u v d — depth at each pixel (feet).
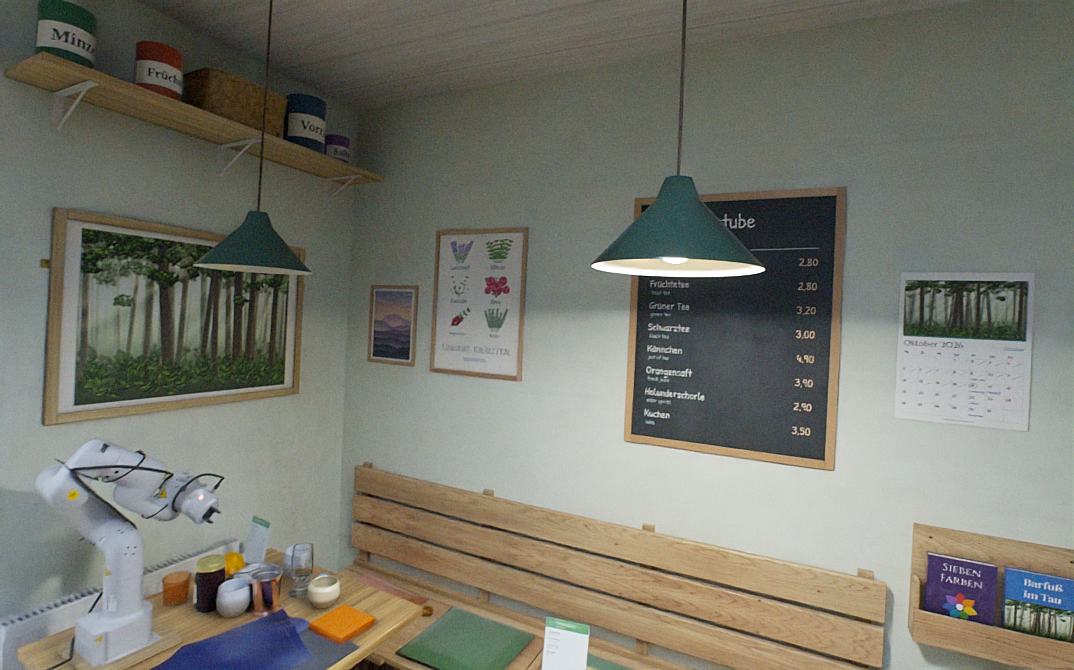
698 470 5.645
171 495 4.341
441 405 7.195
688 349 5.710
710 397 5.593
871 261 4.967
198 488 4.387
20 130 4.507
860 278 5.005
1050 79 4.391
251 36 5.907
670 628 5.580
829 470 5.082
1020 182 4.472
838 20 5.077
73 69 4.209
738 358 5.476
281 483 7.071
